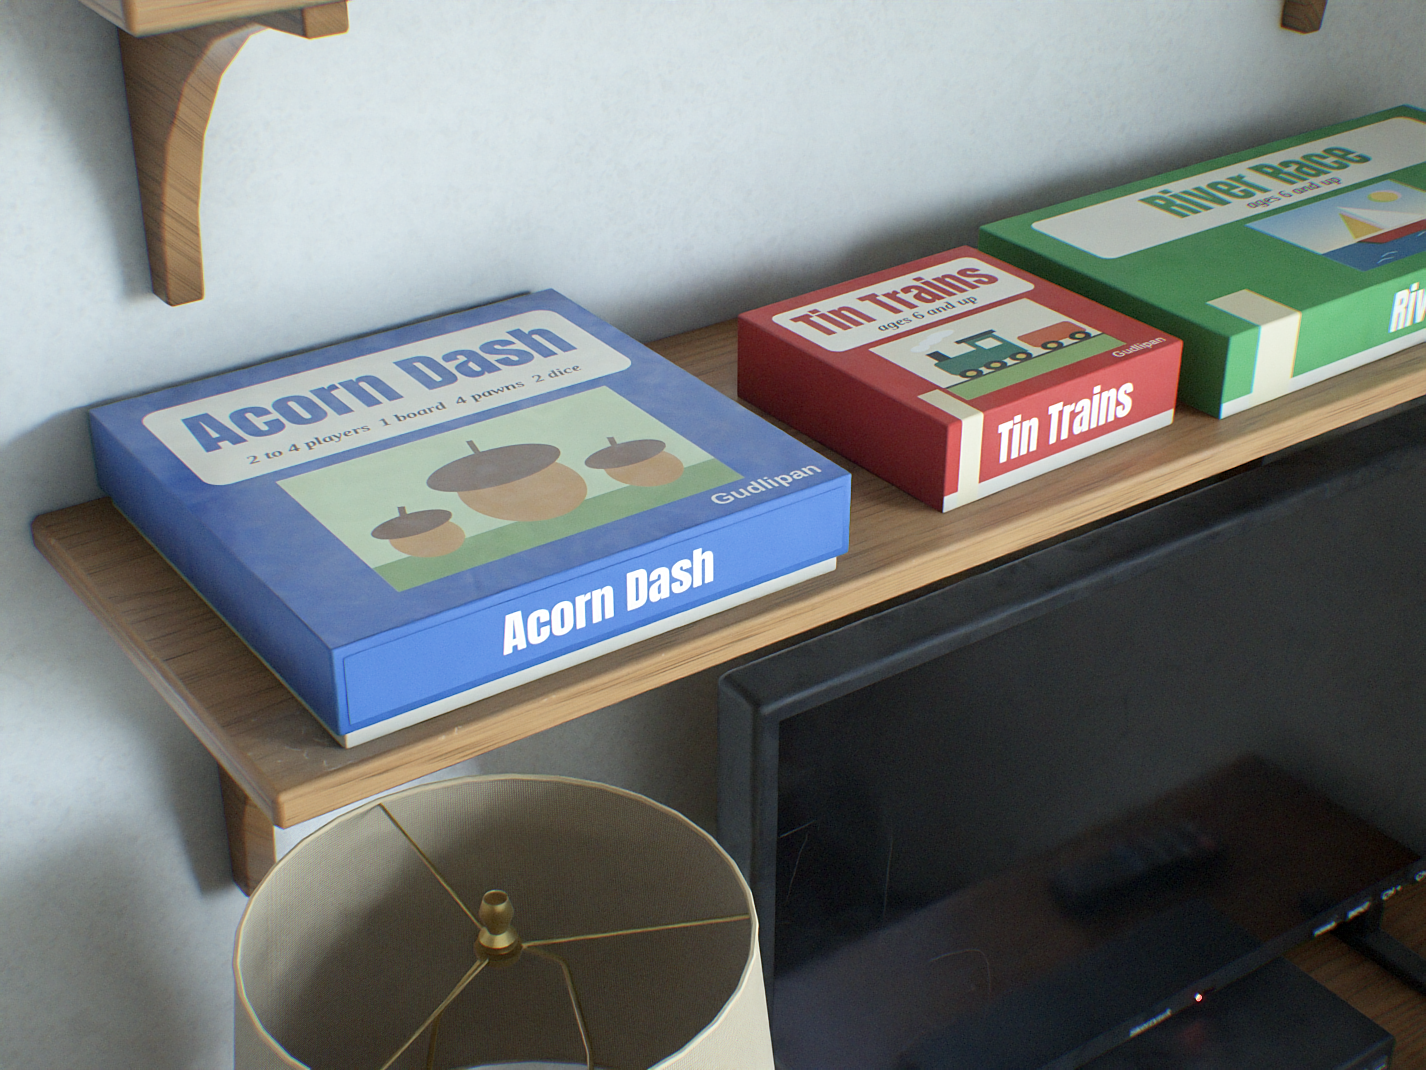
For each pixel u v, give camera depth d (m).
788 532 0.993
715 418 1.052
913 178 1.334
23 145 0.996
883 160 1.313
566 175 1.181
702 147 1.228
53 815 1.158
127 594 1.008
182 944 1.246
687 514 0.967
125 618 0.990
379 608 0.896
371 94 1.091
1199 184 1.350
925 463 1.076
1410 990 1.717
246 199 1.074
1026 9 1.331
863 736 1.258
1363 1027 1.613
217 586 0.965
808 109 1.262
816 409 1.138
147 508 1.020
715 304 1.282
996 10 1.317
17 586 1.088
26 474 1.066
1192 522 1.380
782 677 1.221
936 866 1.352
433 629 0.894
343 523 0.959
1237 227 1.286
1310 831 1.610
